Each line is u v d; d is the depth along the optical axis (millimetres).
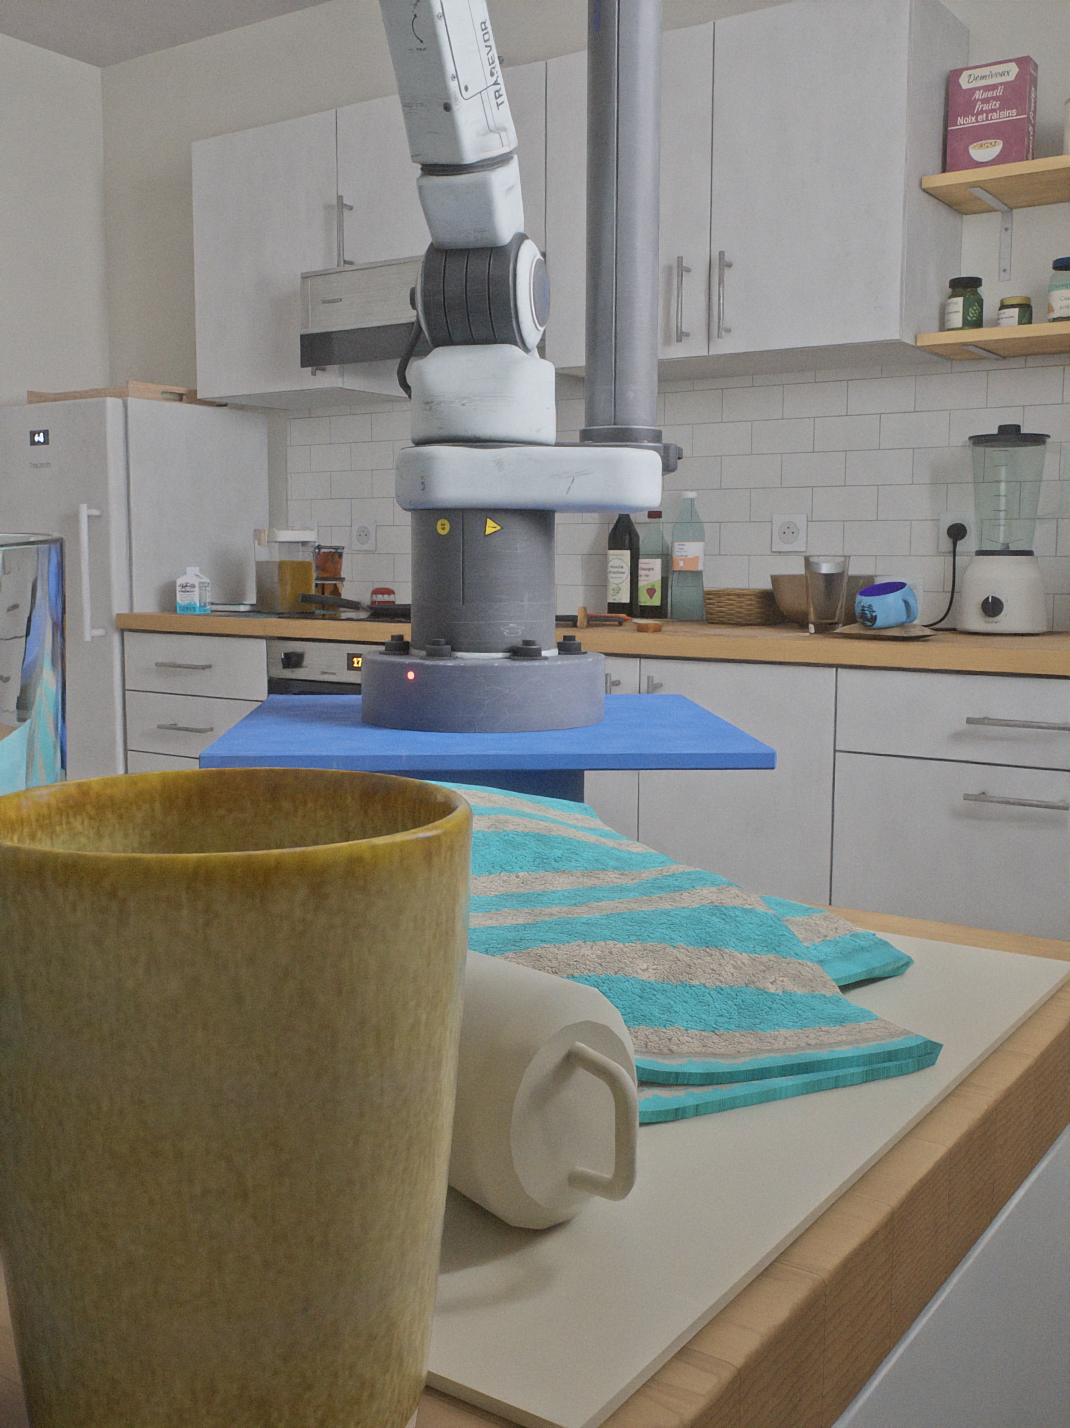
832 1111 376
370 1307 212
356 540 3857
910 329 2679
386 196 3288
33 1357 212
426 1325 229
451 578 938
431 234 927
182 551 3736
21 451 3717
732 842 2637
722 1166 342
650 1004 410
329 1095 199
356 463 3845
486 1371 256
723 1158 347
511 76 3065
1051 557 2836
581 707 942
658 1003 412
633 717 1002
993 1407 413
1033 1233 438
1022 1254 429
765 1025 418
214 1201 196
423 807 247
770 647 2534
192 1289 198
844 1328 307
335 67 3773
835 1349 303
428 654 930
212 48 4020
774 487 3160
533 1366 258
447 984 217
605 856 542
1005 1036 441
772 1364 276
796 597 2861
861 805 2486
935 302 2782
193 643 3414
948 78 2759
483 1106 293
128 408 3563
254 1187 197
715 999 424
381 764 823
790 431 3127
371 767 823
